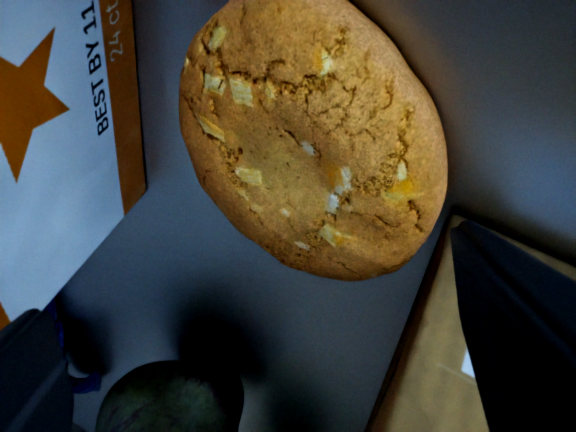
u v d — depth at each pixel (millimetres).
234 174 181
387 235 171
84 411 462
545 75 142
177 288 283
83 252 217
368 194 162
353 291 224
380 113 149
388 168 156
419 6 146
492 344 56
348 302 229
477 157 164
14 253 179
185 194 236
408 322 202
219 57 161
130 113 212
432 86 158
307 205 175
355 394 266
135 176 233
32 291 195
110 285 314
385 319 225
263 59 152
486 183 168
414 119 150
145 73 206
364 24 149
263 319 264
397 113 149
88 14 171
